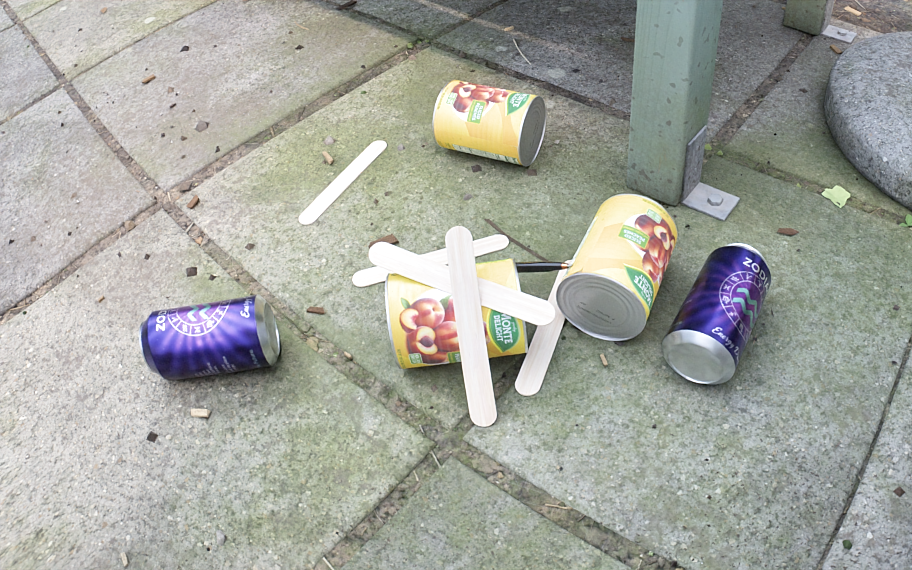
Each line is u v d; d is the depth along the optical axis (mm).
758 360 548
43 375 435
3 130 722
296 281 584
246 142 758
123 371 463
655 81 640
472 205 690
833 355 553
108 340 486
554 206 696
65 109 777
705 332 496
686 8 586
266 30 985
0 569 322
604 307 539
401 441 464
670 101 642
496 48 966
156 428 426
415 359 489
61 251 558
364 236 641
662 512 433
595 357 544
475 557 393
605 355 547
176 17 1022
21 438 386
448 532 407
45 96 805
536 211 689
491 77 899
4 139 705
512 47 971
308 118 800
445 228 660
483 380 486
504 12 1064
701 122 685
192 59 905
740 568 397
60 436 394
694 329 499
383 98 845
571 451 471
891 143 727
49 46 933
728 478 457
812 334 572
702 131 688
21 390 419
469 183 719
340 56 925
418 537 400
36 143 705
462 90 729
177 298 545
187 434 430
